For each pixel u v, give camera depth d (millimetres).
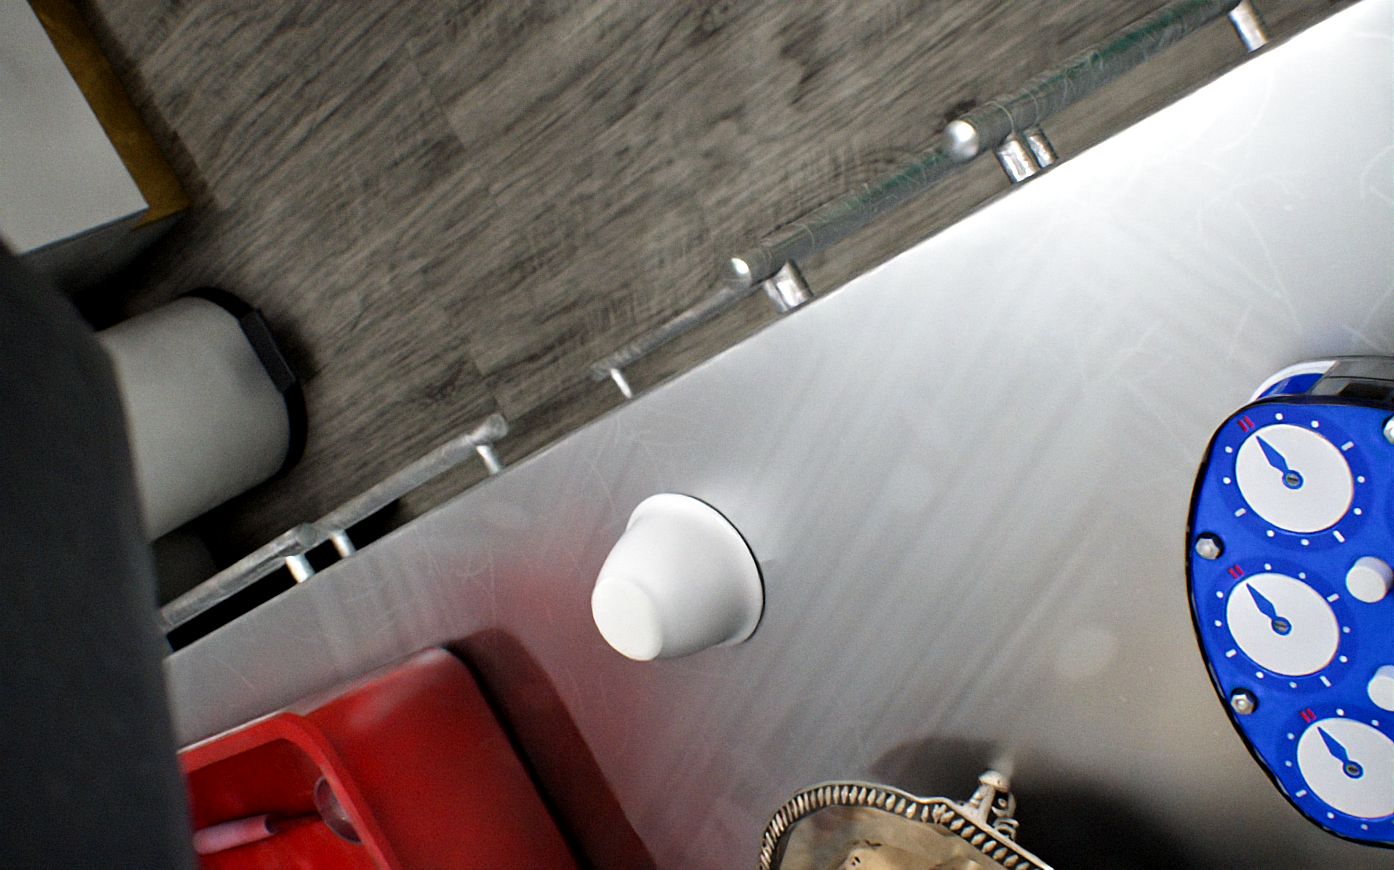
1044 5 1371
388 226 1941
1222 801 429
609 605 488
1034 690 451
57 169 1978
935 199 1499
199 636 2405
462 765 573
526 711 586
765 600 497
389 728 559
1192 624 414
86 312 2386
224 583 892
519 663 578
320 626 642
